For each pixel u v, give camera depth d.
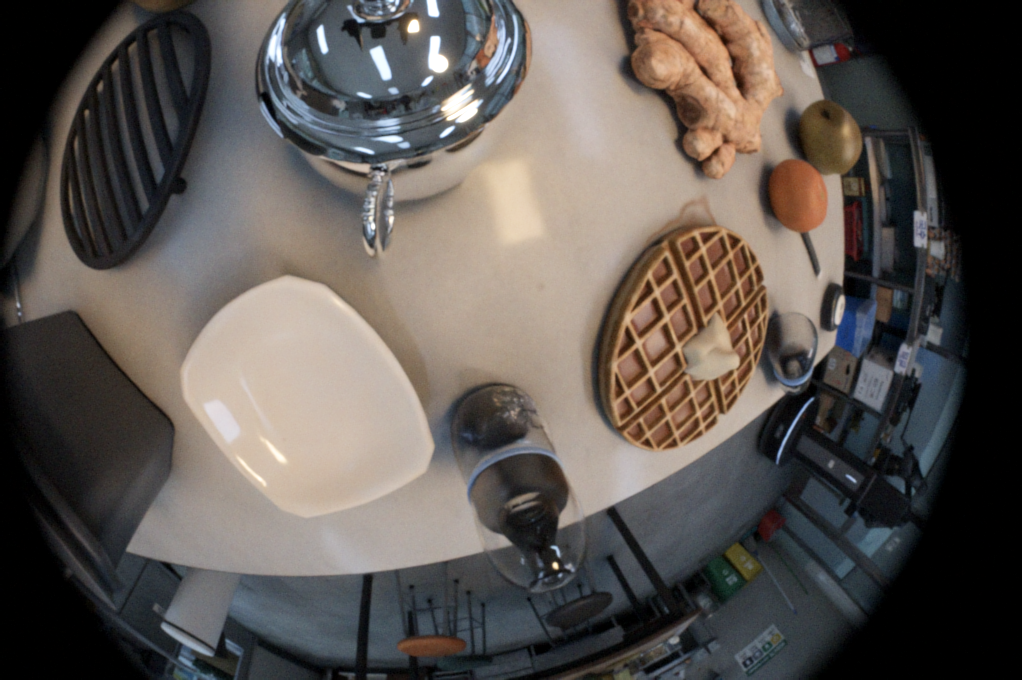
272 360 0.144
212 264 0.129
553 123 0.140
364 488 0.156
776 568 1.863
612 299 0.174
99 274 0.105
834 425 1.340
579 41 0.125
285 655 1.690
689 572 2.172
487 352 0.171
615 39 0.126
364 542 0.203
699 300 0.167
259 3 0.082
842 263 0.226
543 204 0.152
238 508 0.177
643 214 0.162
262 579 1.222
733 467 1.575
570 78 0.132
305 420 0.157
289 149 0.122
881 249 0.746
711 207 0.168
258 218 0.129
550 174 0.148
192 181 0.112
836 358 1.226
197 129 0.103
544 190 0.150
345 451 0.165
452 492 0.198
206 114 0.101
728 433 0.243
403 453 0.154
